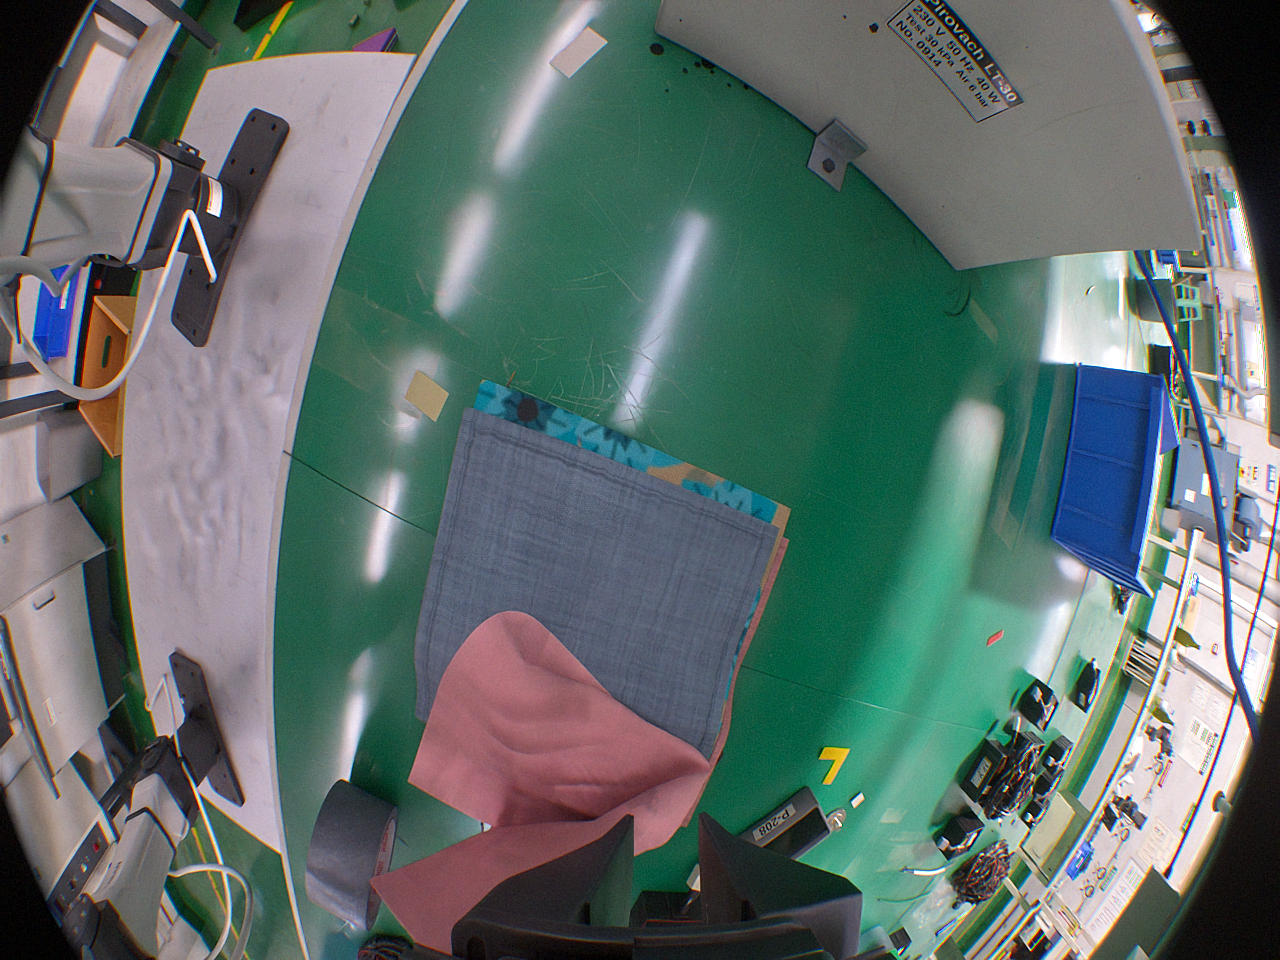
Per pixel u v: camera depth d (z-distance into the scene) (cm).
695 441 27.4
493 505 26.2
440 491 26.1
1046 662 39.9
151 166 10.0
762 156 24.5
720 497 28.1
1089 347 31.7
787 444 28.2
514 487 26.2
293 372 28.5
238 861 121.0
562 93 22.4
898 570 31.4
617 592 28.2
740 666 30.8
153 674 30.3
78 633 57.3
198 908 129.9
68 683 46.5
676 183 24.4
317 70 23.1
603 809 28.1
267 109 22.8
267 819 35.7
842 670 32.4
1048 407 31.7
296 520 25.0
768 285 26.2
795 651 31.3
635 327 25.8
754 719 32.0
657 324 25.9
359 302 23.3
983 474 31.3
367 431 24.8
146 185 10.1
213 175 22.9
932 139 17.5
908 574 31.7
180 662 29.8
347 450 24.8
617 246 24.8
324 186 25.9
